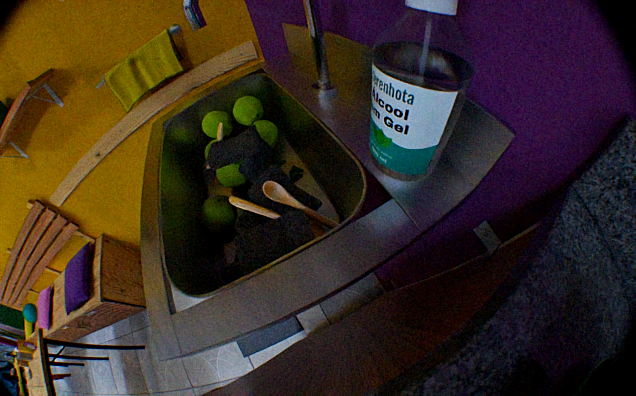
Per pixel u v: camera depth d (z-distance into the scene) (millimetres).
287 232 240
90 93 411
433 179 185
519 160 113
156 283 182
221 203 309
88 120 469
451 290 170
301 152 398
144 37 408
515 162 118
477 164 154
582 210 51
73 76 323
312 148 327
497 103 110
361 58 228
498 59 87
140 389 690
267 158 384
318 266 166
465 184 174
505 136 110
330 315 863
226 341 147
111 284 763
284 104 356
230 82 389
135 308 872
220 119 380
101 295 650
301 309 155
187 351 140
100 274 711
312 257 171
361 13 182
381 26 173
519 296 51
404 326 169
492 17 68
